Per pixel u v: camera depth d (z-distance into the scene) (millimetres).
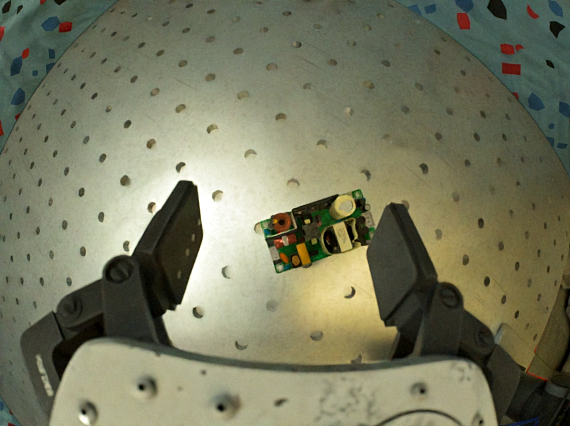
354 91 260
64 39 267
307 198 242
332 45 272
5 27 107
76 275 230
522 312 216
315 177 245
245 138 252
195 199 94
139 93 264
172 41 277
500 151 251
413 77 265
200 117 256
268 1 288
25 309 219
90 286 58
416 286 69
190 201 88
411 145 250
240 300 228
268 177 245
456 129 255
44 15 178
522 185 244
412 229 82
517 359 192
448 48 278
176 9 291
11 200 246
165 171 247
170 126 255
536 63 176
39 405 185
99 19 302
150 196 243
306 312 226
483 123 257
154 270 67
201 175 246
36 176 251
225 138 252
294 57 268
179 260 80
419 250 74
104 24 297
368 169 246
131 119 258
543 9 85
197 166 248
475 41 250
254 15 282
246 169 247
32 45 202
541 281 221
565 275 758
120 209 242
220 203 242
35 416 176
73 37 284
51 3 171
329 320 225
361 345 220
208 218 240
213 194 247
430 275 65
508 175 246
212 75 269
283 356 219
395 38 277
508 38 190
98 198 244
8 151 261
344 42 273
